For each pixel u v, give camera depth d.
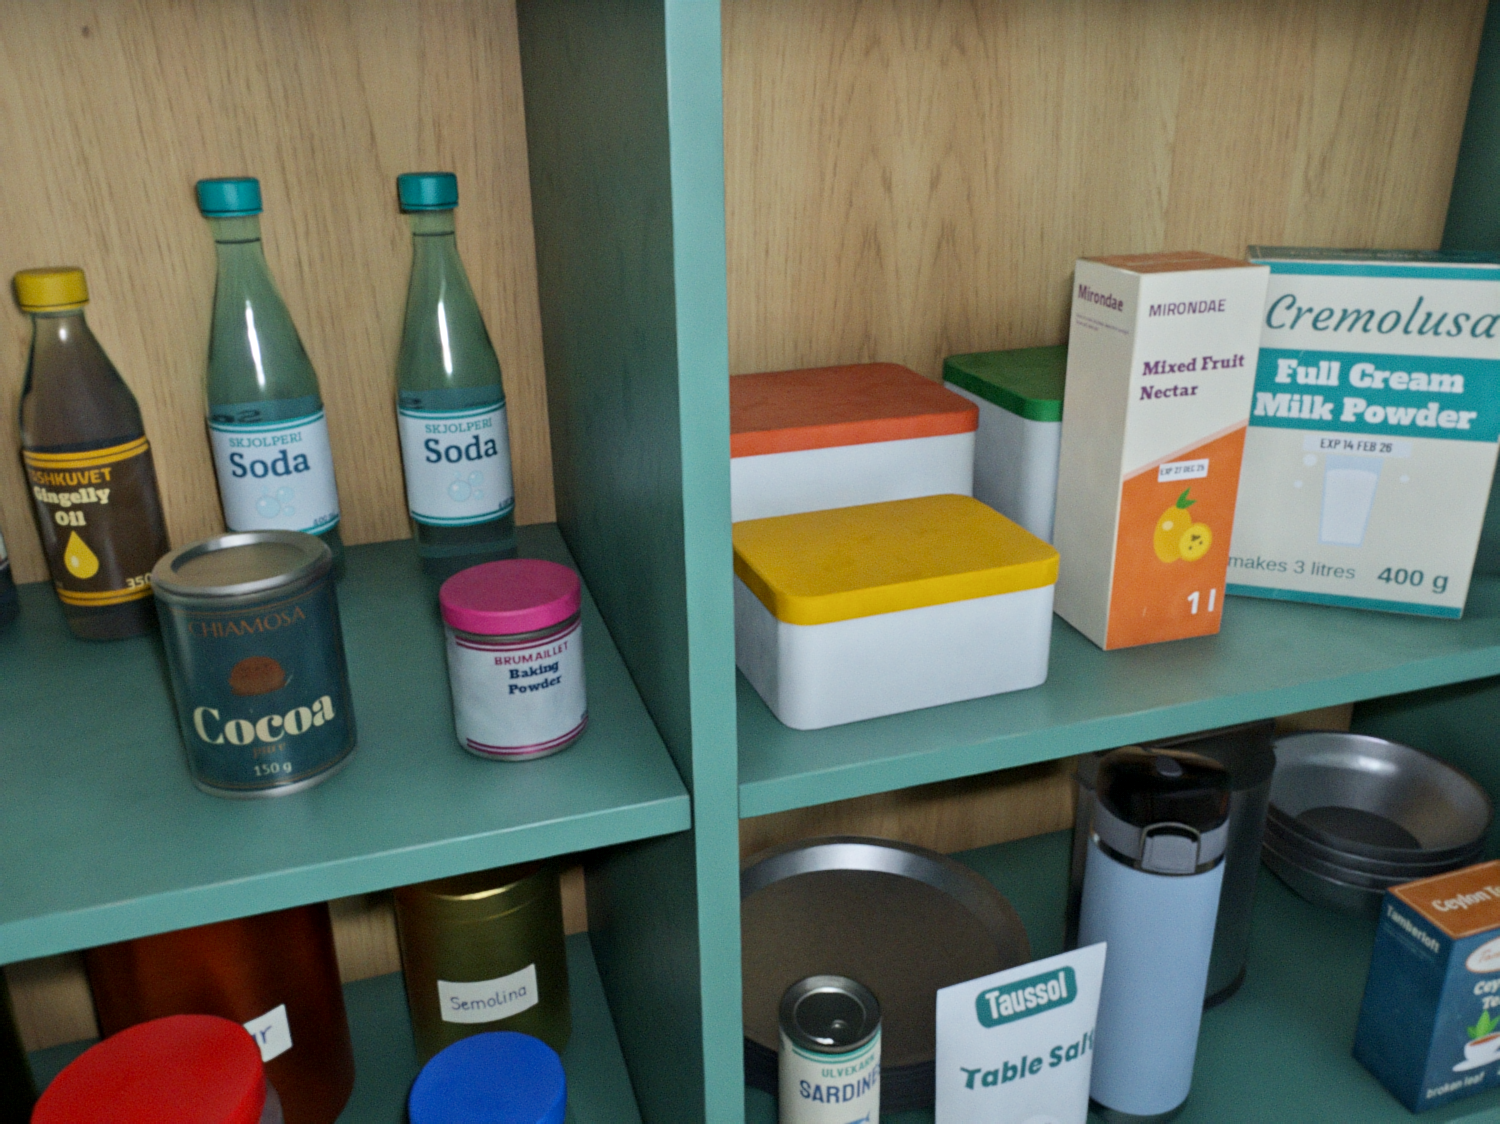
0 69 0.677
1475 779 1.051
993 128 0.864
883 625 0.581
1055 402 0.764
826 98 0.820
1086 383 0.648
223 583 0.508
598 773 0.555
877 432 0.730
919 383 0.808
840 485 0.736
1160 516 0.642
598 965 0.952
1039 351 0.892
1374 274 0.646
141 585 0.685
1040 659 0.622
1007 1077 0.699
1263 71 0.913
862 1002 0.671
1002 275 0.905
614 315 0.571
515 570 0.581
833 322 0.877
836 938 0.918
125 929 0.479
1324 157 0.955
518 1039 0.691
